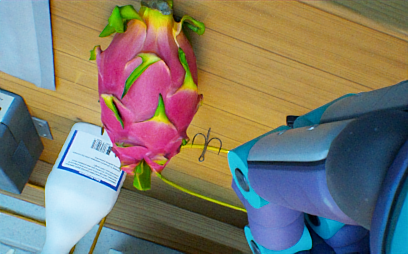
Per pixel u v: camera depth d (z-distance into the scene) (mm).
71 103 455
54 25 331
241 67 309
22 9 309
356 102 82
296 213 99
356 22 241
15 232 655
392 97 71
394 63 262
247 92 337
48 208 451
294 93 320
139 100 258
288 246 105
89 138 477
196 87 272
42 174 682
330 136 59
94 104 440
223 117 385
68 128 525
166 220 694
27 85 445
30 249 650
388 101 71
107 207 469
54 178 455
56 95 447
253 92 334
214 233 702
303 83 305
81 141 474
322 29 253
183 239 688
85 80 398
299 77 300
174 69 260
